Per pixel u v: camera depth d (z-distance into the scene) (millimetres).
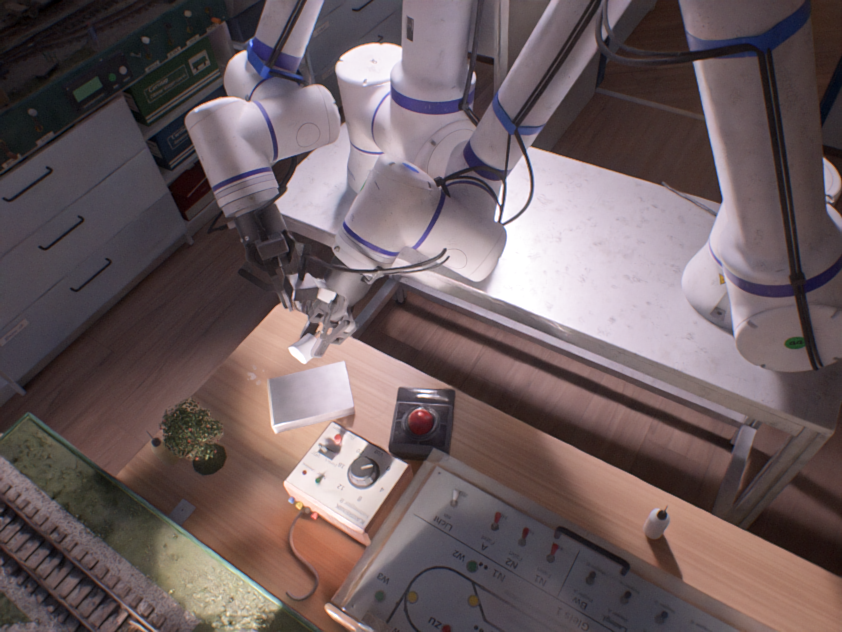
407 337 2214
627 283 1235
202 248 2579
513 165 995
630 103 2977
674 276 1237
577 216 1362
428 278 1319
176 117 2295
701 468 1832
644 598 852
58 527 969
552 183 1435
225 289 2425
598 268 1265
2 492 1008
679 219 1333
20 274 1985
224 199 984
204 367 2201
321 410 1099
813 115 676
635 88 3051
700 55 615
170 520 962
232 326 2307
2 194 1839
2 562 934
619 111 2943
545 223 1356
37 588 911
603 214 1360
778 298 835
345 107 1322
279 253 955
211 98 2431
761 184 729
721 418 1797
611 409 1976
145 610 876
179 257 2556
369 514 932
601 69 3020
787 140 681
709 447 1870
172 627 860
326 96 1034
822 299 826
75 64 1900
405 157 1190
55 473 1031
